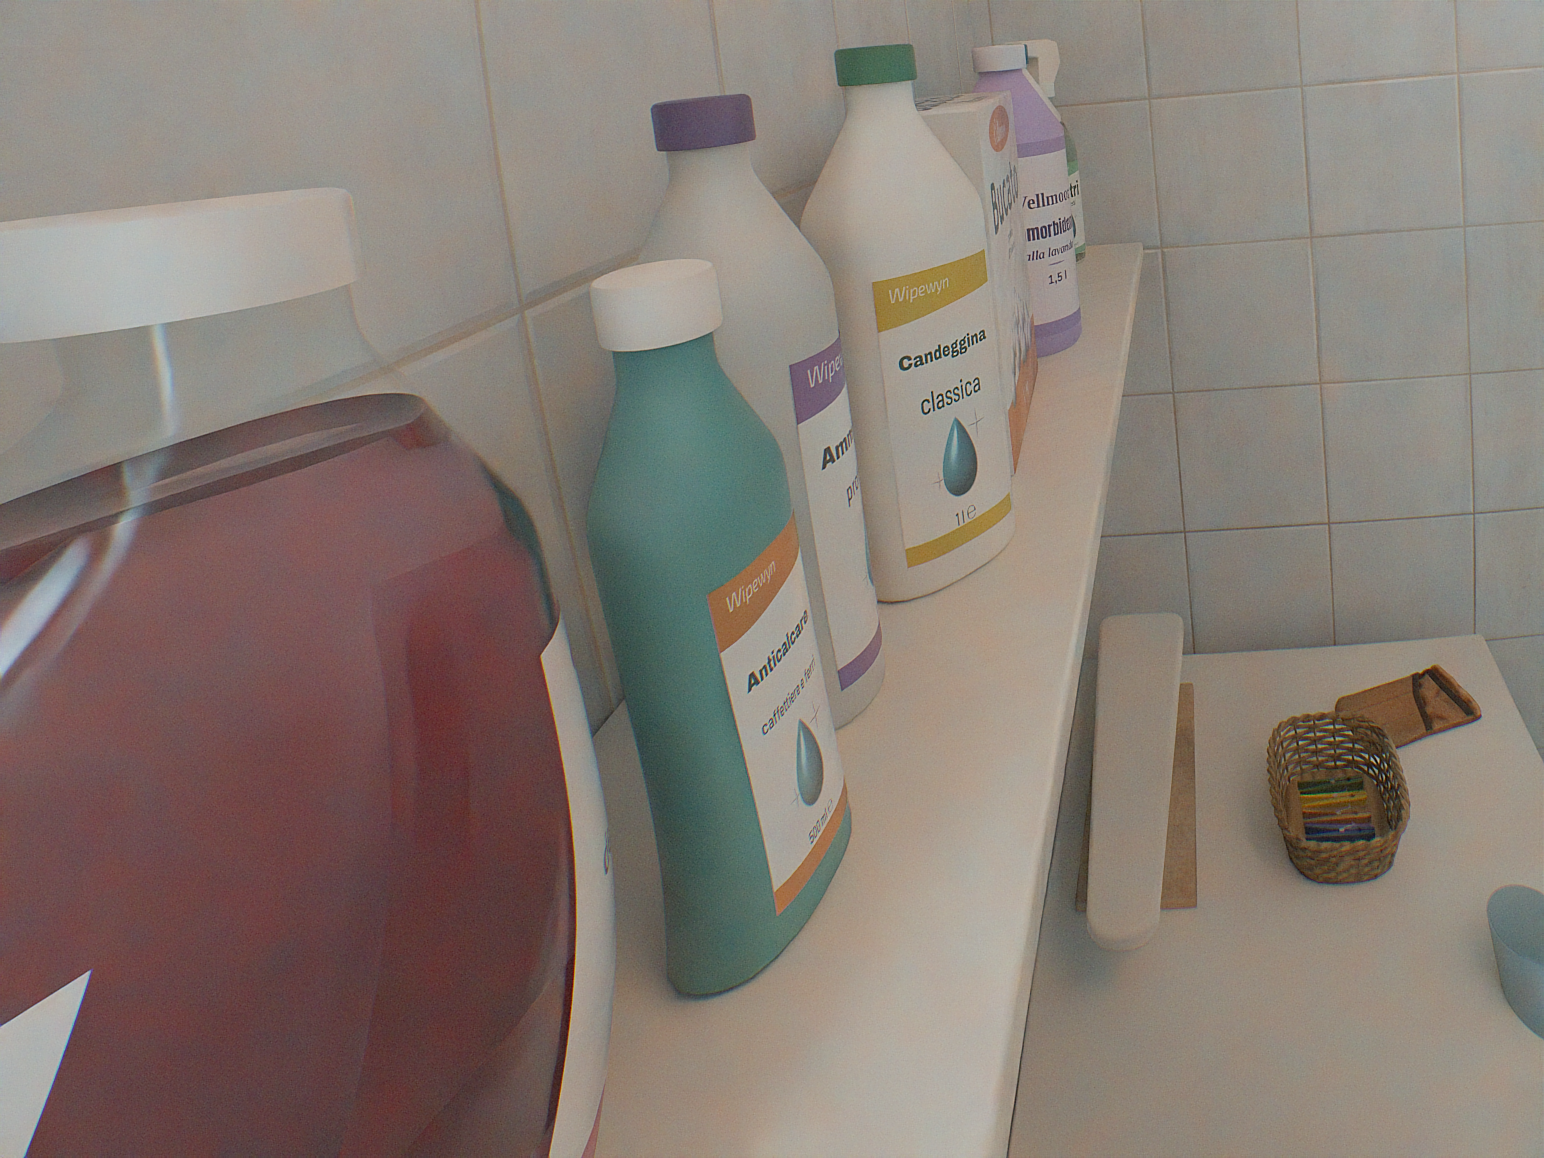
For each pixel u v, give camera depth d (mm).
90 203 231
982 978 259
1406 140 1231
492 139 356
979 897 286
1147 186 1254
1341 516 1302
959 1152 228
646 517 248
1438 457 1285
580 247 409
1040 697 387
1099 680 1089
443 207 326
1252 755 1081
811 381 361
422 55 320
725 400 275
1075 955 830
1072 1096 730
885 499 455
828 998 259
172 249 154
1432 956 802
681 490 254
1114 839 847
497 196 357
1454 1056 739
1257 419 1290
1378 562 1309
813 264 374
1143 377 1289
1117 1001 786
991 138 612
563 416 385
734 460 271
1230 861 925
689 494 255
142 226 153
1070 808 1019
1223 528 1312
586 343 407
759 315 345
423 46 320
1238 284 1266
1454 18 1207
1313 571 1315
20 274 152
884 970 264
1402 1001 770
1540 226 1237
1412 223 1245
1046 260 801
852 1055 246
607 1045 214
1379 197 1242
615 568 247
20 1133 149
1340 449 1290
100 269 153
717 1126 242
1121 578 1329
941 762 351
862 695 380
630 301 255
